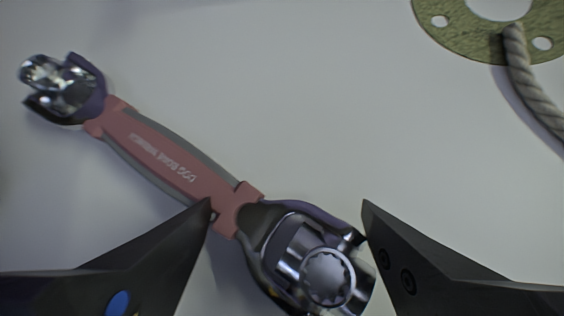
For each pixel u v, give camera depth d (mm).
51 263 157
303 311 103
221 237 148
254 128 168
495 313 53
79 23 224
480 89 157
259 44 190
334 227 113
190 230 102
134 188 166
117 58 204
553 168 137
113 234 158
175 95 185
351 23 185
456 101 156
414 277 80
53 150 184
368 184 147
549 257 125
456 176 142
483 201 136
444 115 154
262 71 182
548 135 143
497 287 52
